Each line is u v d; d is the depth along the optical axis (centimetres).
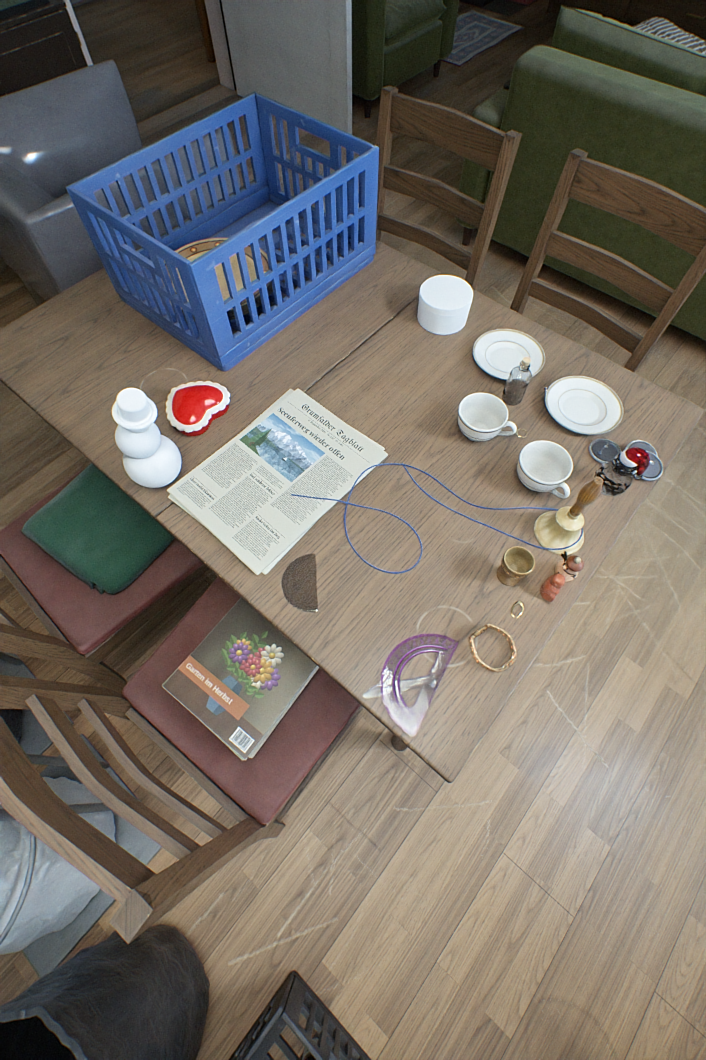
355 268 113.8
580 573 80.2
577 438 92.9
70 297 111.7
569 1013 111.3
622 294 202.0
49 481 177.8
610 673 146.0
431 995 112.8
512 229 213.9
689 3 320.0
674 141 159.0
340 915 119.6
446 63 332.7
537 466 88.6
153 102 308.5
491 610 77.3
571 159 112.4
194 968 108.4
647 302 119.6
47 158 166.9
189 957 108.8
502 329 103.7
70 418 95.4
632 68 166.6
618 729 138.9
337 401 97.2
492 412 92.3
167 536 111.6
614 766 134.5
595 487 70.0
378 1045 108.9
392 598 78.3
